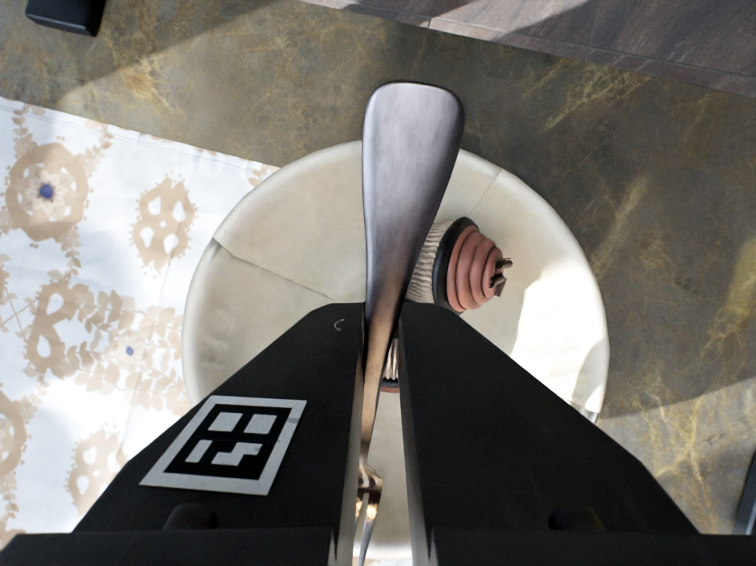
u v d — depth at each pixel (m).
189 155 0.297
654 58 0.947
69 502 0.304
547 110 0.274
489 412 0.062
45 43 0.309
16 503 0.308
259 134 0.293
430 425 0.059
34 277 0.308
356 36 0.287
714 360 0.264
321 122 0.289
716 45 0.933
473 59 0.279
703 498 0.264
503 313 0.250
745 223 0.263
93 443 0.302
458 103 0.068
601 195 0.271
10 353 0.309
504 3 0.978
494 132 0.278
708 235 0.265
